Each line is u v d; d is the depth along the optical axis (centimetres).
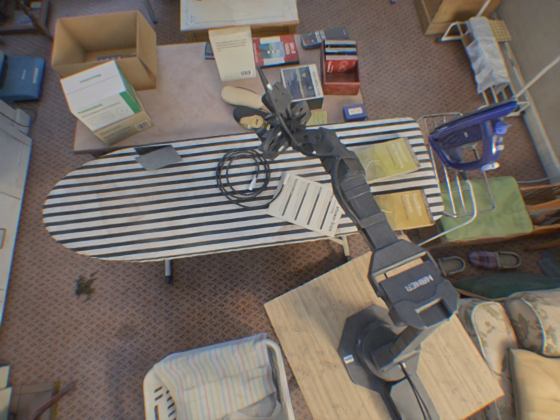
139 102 99.4
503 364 103.7
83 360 148.4
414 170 94.0
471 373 78.1
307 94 102.7
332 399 76.3
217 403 130.3
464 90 197.0
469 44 182.5
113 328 152.9
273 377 144.6
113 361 148.2
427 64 203.5
